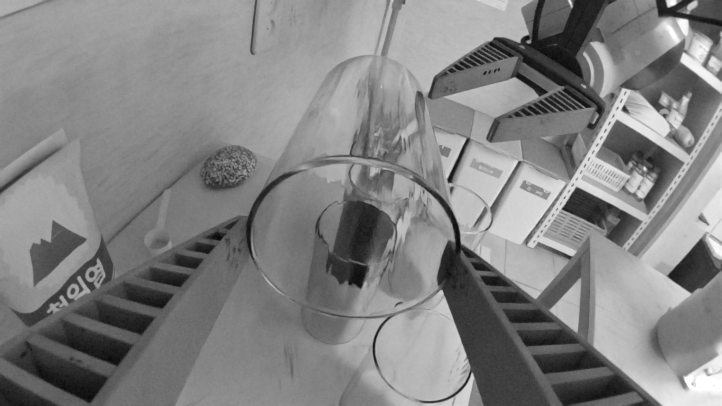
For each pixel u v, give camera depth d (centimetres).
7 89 18.3
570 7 28.0
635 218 152.0
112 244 37.9
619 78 31.5
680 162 121.8
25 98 20.5
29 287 19.4
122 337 5.2
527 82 29.6
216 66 47.3
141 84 34.7
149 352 5.3
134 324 6.2
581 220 155.0
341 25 87.0
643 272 53.8
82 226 24.0
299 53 71.7
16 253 18.0
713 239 144.6
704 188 103.6
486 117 166.9
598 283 49.1
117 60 29.6
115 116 32.8
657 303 47.9
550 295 69.0
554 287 67.6
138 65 32.9
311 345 35.2
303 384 31.8
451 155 155.3
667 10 22.7
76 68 24.9
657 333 42.2
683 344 36.2
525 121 20.8
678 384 34.8
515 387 6.2
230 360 31.8
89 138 30.1
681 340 36.8
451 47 161.2
